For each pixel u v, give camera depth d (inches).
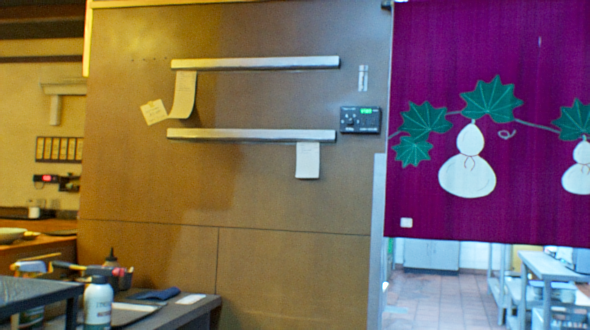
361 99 77.44
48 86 202.33
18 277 56.12
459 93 72.84
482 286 249.47
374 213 76.13
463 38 73.05
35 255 78.64
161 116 84.65
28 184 210.00
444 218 72.27
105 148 86.77
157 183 84.30
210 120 82.75
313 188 78.43
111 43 87.48
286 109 79.99
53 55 210.30
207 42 83.52
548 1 70.51
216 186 81.97
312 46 79.55
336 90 78.37
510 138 70.77
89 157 87.37
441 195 72.43
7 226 190.36
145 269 84.04
